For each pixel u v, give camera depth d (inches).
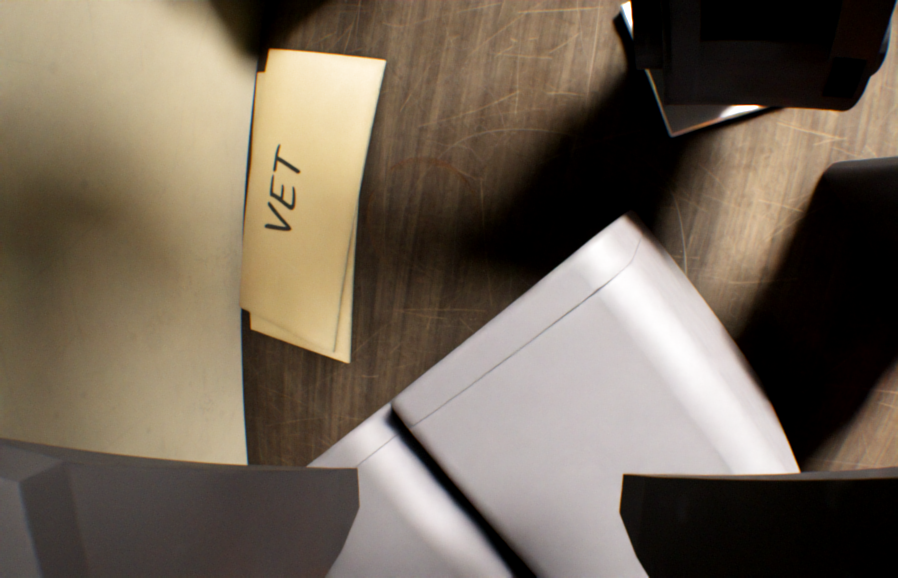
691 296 7.78
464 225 11.83
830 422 9.39
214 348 15.25
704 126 8.89
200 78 11.62
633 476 3.67
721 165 9.20
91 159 9.41
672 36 4.34
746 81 4.58
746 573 2.10
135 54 9.50
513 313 5.38
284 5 12.27
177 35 10.39
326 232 13.23
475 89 10.86
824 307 8.96
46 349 9.41
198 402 15.04
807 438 9.69
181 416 14.40
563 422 5.47
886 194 5.87
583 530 5.72
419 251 12.50
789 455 6.05
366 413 14.62
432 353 13.11
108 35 8.62
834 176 7.74
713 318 8.66
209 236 13.82
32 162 7.99
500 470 5.97
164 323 12.98
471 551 6.83
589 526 5.67
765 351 9.71
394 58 11.42
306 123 12.64
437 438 6.23
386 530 7.11
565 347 5.24
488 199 11.43
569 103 10.12
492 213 11.48
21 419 8.93
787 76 4.31
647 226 10.15
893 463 8.86
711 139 9.15
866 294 8.51
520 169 10.95
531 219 11.14
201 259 13.77
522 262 11.49
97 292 10.56
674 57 4.59
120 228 10.77
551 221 10.97
